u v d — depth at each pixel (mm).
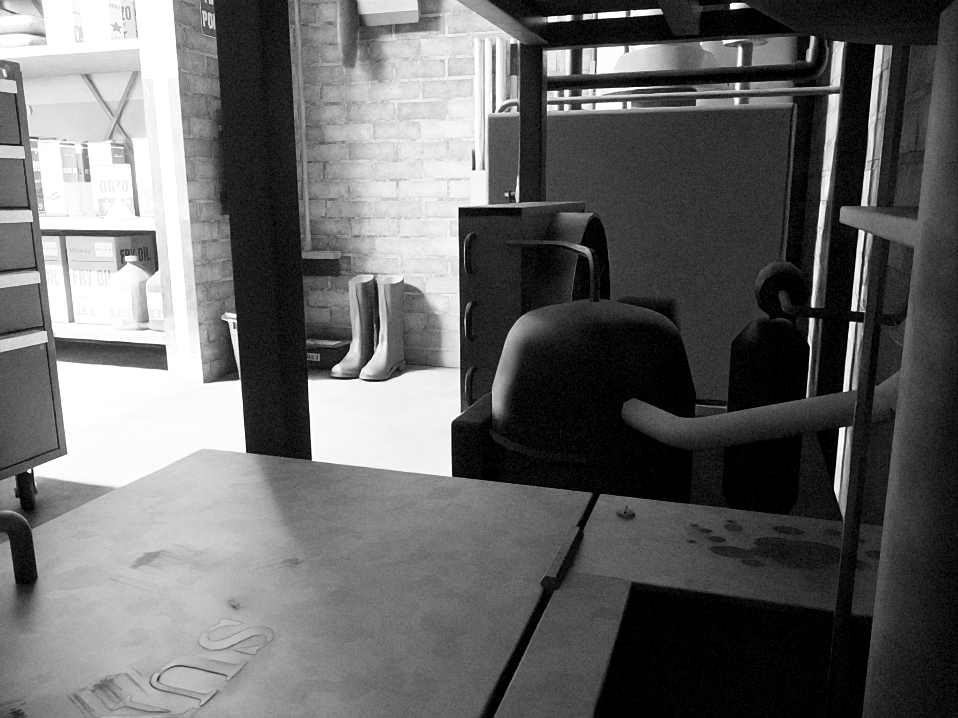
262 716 286
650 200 1492
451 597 369
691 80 1343
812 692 445
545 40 1270
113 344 3727
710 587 378
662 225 1495
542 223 1040
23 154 1595
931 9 125
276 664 318
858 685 436
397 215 3149
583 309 738
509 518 458
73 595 373
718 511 466
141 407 2646
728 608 450
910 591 134
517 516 461
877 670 143
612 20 1256
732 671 457
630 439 694
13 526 374
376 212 3175
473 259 953
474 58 2926
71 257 3290
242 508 474
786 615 440
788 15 129
